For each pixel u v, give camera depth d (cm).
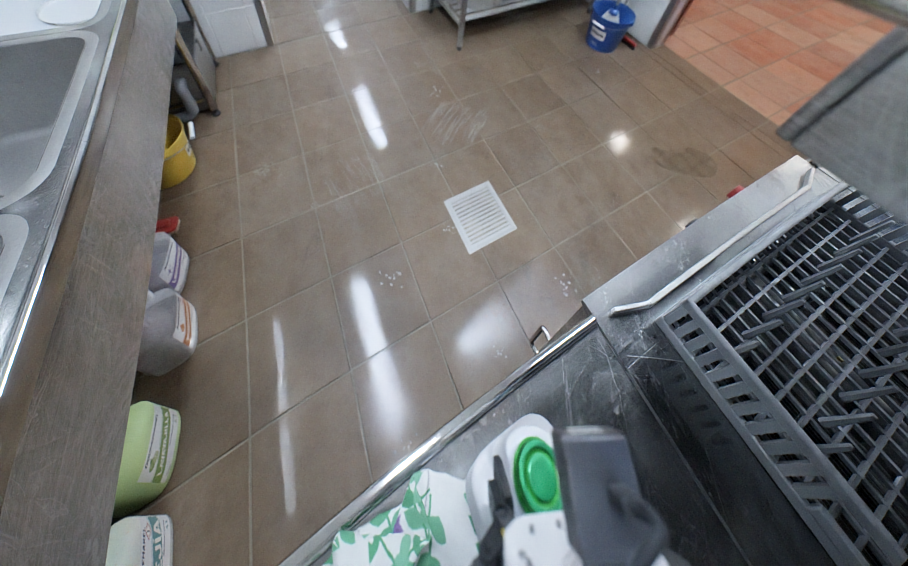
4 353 49.3
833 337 56.9
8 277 55.8
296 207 157.7
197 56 181.3
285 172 169.6
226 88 204.9
